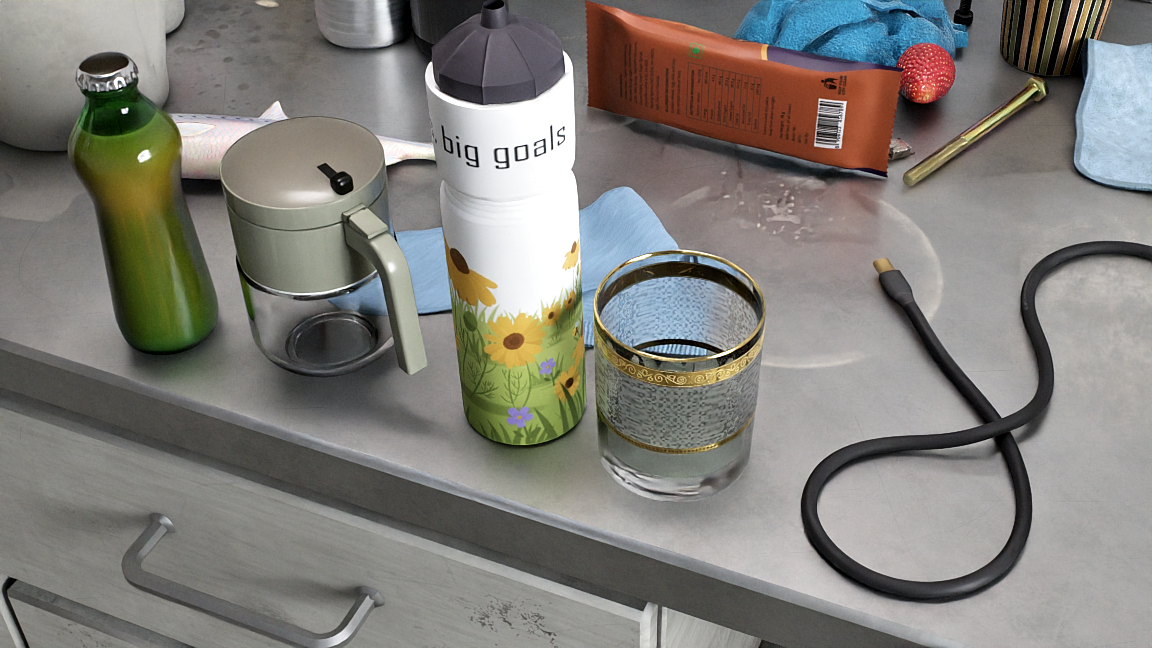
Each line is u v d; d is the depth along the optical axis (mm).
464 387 717
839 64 845
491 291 658
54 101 891
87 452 854
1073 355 764
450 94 604
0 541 969
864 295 803
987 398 741
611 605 743
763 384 751
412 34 1023
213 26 1036
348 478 730
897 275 799
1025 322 777
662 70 887
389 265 673
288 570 844
